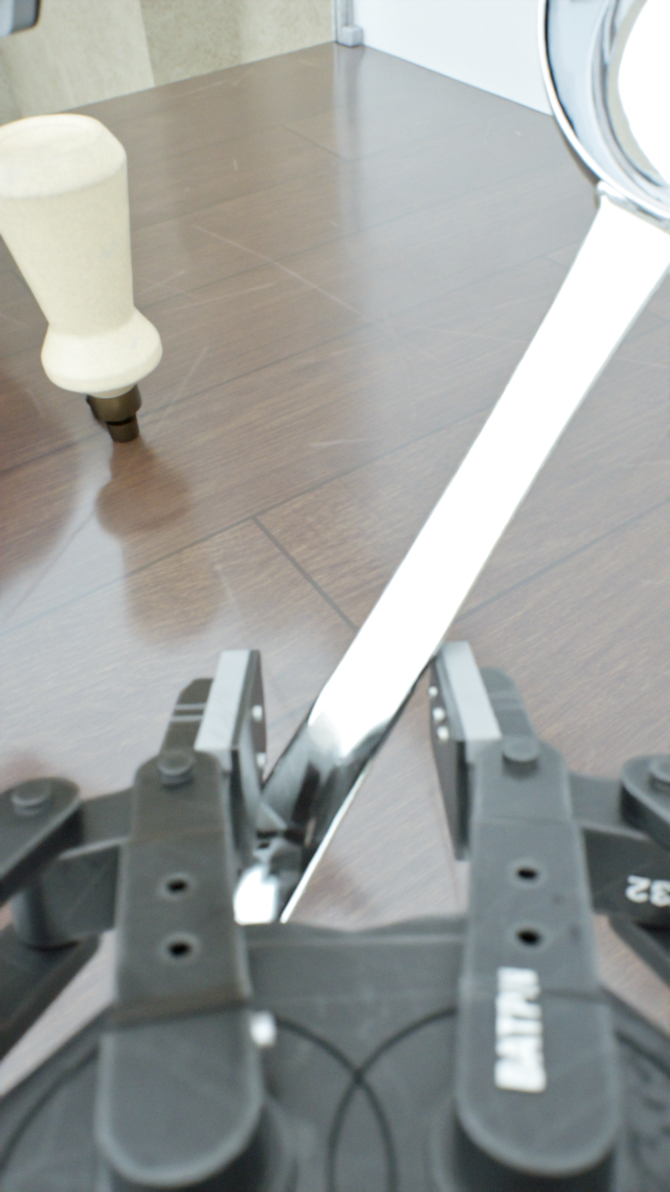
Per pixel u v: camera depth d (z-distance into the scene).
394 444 0.516
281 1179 0.065
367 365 0.575
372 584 0.439
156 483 0.503
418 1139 0.069
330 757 0.150
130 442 0.531
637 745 0.367
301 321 0.617
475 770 0.125
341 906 0.327
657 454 0.496
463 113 0.877
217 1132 0.061
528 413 0.150
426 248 0.683
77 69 1.912
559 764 0.116
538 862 0.090
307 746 0.151
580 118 0.178
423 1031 0.078
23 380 0.585
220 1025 0.070
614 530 0.456
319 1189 0.065
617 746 0.367
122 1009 0.074
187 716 0.143
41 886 0.111
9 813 0.111
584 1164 0.058
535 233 0.690
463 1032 0.068
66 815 0.111
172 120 0.908
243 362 0.585
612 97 0.182
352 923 0.322
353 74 0.978
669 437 0.506
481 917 0.083
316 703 0.151
